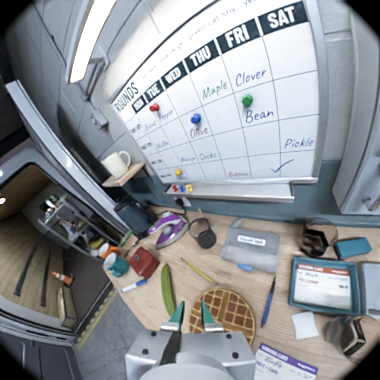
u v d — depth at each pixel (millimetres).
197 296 317
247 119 215
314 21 59
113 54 222
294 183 266
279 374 100
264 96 171
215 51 152
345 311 119
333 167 187
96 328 941
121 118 371
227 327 206
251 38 117
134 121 356
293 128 181
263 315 209
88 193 622
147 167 543
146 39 177
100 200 659
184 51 169
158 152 412
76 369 483
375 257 141
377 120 66
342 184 170
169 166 439
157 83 237
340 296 145
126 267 491
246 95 181
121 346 745
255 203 384
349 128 128
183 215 630
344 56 72
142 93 271
